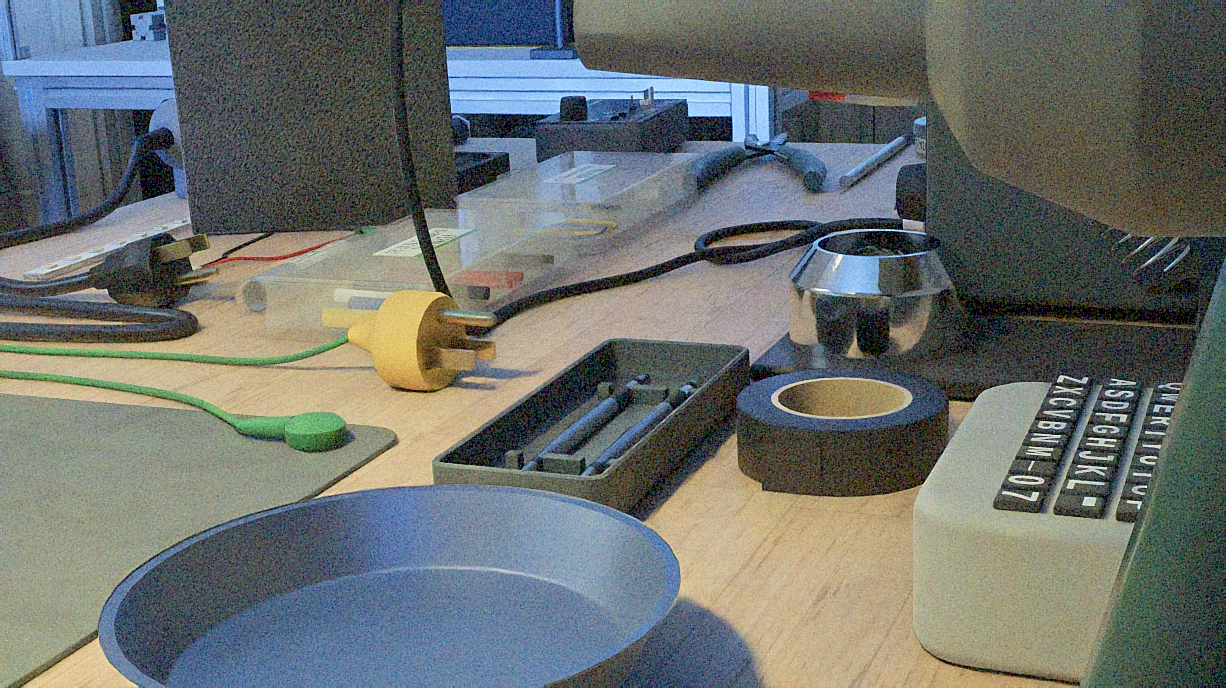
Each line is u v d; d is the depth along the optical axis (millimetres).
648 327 608
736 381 504
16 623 375
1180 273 499
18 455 490
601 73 2028
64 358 601
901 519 417
